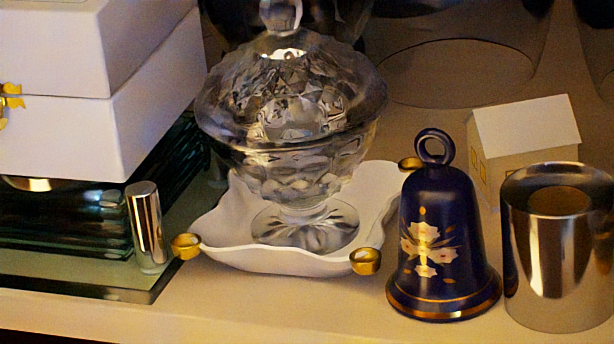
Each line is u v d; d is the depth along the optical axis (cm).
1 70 68.2
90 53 66.4
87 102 67.7
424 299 67.5
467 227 66.4
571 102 84.0
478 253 67.3
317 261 69.4
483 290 67.8
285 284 71.2
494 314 67.6
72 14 65.7
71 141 68.9
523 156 73.7
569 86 85.6
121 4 67.6
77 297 71.8
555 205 65.1
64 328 72.4
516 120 74.1
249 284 71.4
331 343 67.8
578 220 63.3
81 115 68.1
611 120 81.8
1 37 67.3
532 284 65.2
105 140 68.4
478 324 67.1
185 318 69.8
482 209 75.3
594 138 80.3
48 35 66.6
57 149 69.4
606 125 81.4
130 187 70.5
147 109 70.9
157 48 71.7
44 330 72.9
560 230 63.5
